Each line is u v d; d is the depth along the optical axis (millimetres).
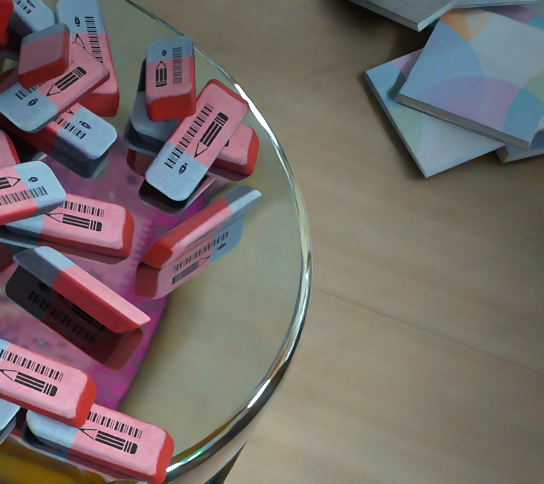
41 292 581
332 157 1159
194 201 617
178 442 567
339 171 1155
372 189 1155
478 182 1181
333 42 1208
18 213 567
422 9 1179
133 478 557
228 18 1194
